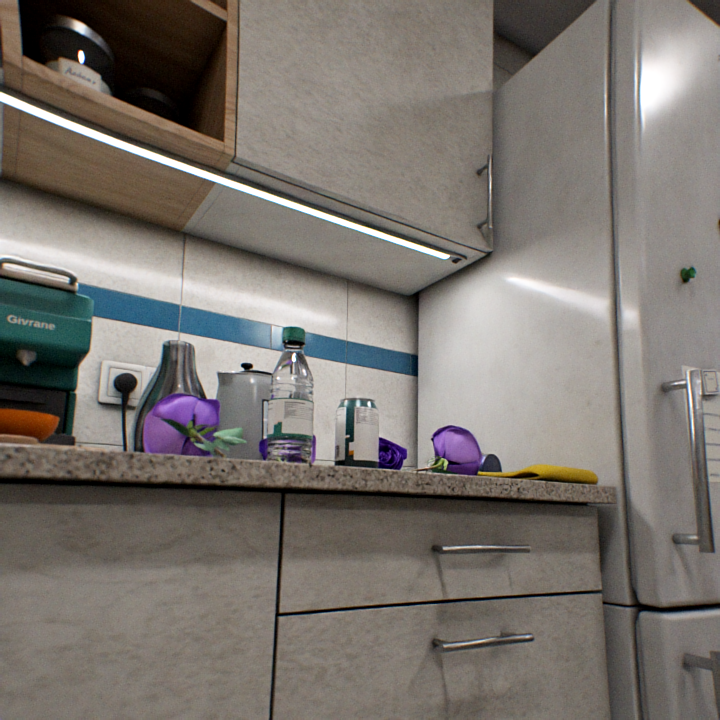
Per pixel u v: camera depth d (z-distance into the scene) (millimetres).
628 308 1097
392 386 1583
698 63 1268
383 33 1280
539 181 1317
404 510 847
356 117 1212
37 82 914
